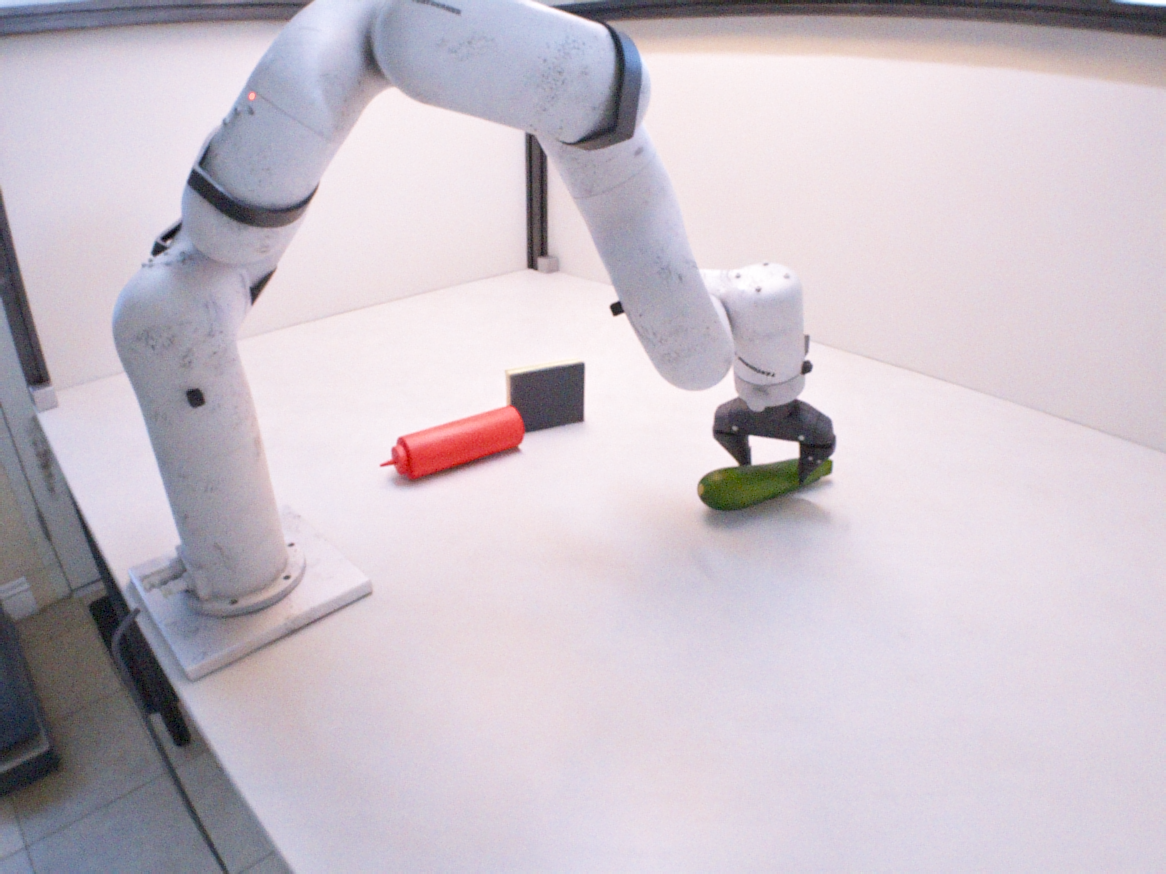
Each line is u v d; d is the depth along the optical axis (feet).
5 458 5.462
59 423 3.300
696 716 1.800
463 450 2.883
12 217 3.211
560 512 2.662
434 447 2.812
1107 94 2.791
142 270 1.683
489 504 2.707
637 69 1.539
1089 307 3.172
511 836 1.489
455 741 1.724
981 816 1.483
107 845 4.014
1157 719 1.679
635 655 2.002
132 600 2.148
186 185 1.633
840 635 2.062
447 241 5.274
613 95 1.544
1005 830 1.442
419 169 4.890
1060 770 1.573
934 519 2.612
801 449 2.548
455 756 1.682
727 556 2.421
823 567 2.360
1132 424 3.176
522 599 2.219
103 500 2.676
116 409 3.449
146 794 4.406
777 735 1.738
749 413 2.528
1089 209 3.028
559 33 1.449
